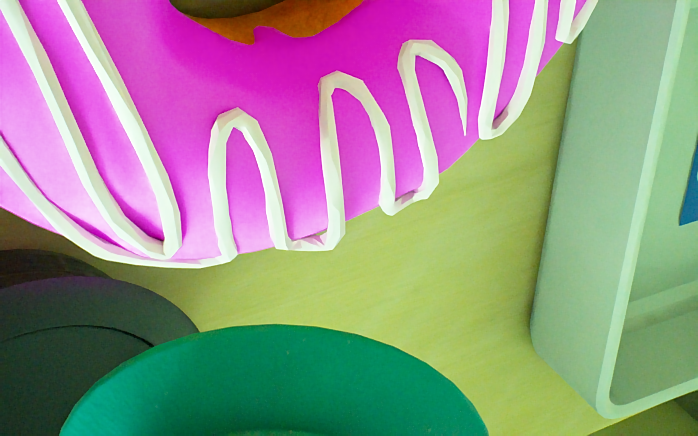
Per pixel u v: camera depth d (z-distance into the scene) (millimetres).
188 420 105
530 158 267
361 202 202
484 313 281
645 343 295
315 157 192
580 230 266
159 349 105
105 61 166
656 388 283
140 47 171
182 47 180
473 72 202
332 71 196
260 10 220
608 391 272
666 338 297
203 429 105
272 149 187
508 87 208
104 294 207
